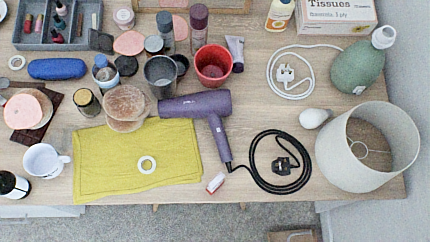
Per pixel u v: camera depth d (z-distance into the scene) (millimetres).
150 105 1002
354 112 1032
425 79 963
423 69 971
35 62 1053
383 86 1126
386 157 1052
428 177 953
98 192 975
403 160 961
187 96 1016
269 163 1029
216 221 1695
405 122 936
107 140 1024
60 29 1120
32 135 1006
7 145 1007
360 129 1076
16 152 1002
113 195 978
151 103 1011
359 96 1111
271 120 1071
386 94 1118
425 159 965
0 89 1050
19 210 1343
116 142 1023
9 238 1626
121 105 933
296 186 1005
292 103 1092
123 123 989
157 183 991
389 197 1015
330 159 966
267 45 1153
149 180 992
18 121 950
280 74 1095
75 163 999
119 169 999
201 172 1007
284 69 1106
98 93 1071
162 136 1036
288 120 1074
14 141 1002
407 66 1044
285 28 1167
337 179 986
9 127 1024
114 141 1024
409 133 937
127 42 1121
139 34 1138
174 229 1674
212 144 1038
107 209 1688
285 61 1137
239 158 1029
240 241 1672
